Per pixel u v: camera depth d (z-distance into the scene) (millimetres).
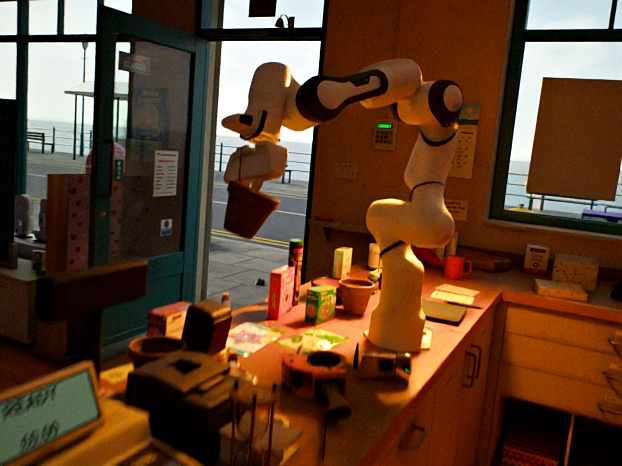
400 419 1165
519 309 2298
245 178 1253
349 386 1263
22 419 697
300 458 959
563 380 2245
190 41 3551
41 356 3512
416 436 1385
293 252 1825
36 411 715
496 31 2864
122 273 843
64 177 3505
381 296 1547
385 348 1516
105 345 3259
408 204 1505
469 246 2983
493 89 2893
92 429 778
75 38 4366
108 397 1116
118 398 1116
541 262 2691
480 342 2099
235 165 1300
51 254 3497
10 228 3719
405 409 1190
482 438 2408
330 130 3318
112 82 3044
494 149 2963
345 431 1063
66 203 3544
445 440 1737
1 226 3759
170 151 3550
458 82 2969
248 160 1263
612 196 2838
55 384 747
